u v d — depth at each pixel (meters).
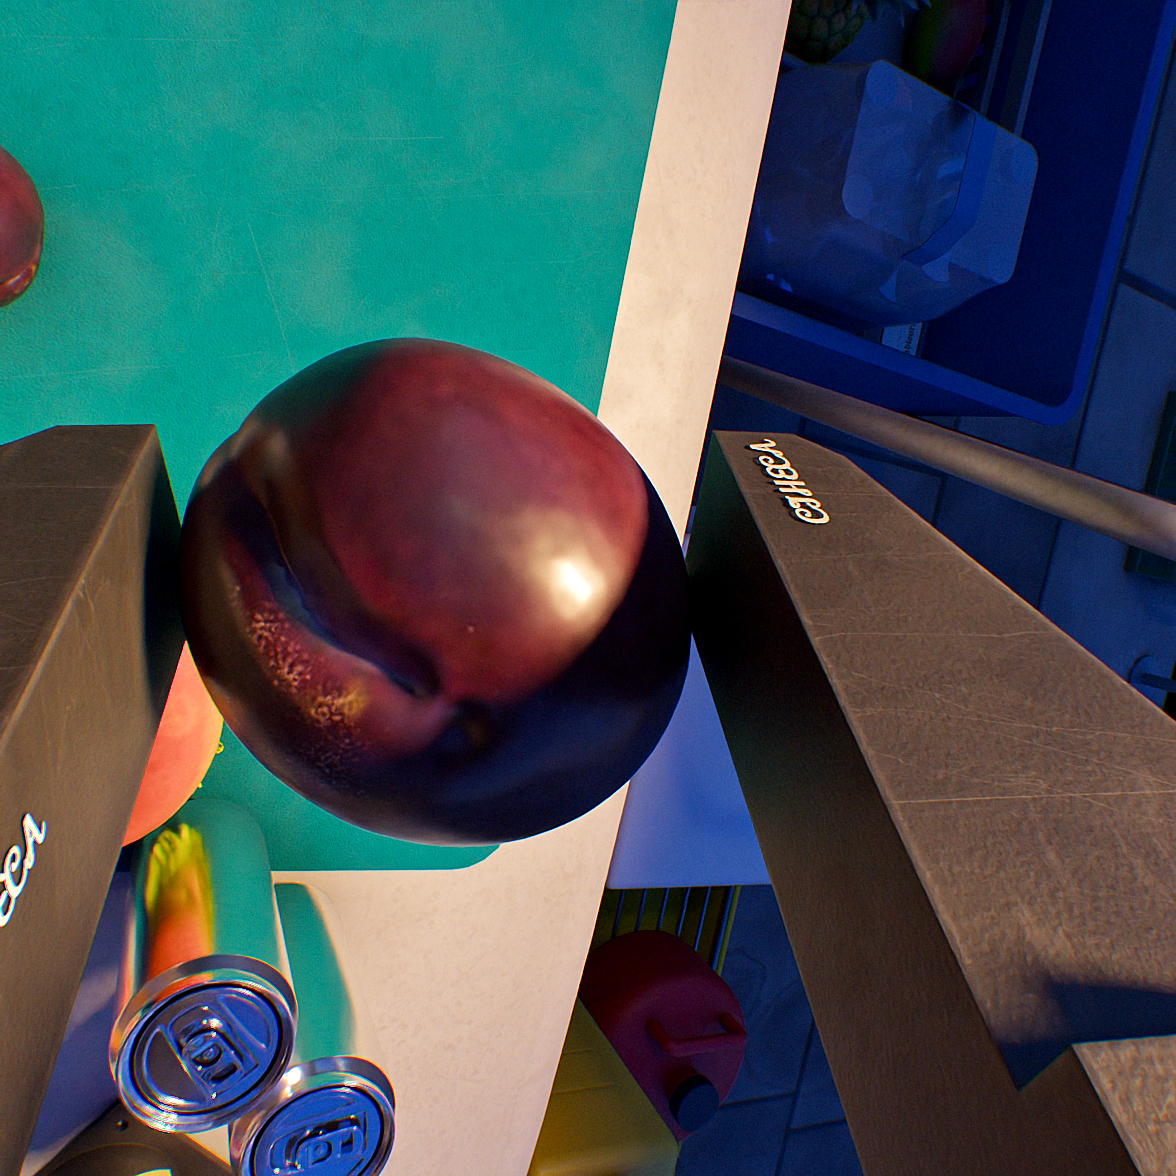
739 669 0.092
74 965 0.070
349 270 0.381
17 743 0.061
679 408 0.469
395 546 0.078
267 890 0.335
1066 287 0.976
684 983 1.174
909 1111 0.058
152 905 0.307
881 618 0.078
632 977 1.180
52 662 0.067
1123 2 0.959
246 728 0.088
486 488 0.081
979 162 0.694
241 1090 0.277
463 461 0.081
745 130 0.461
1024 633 0.078
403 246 0.389
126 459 0.086
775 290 0.843
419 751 0.085
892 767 0.064
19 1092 0.060
